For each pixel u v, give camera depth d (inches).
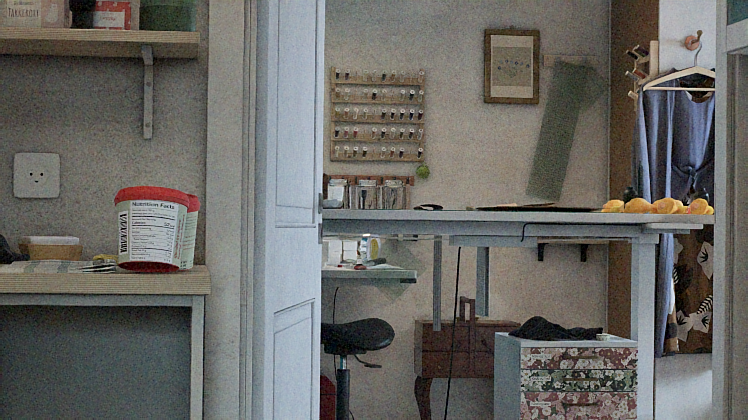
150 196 91.18
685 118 234.02
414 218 168.03
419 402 257.98
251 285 113.21
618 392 181.97
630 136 252.77
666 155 233.43
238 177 112.62
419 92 259.00
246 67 113.31
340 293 260.29
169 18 105.56
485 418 263.10
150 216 91.11
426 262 262.11
